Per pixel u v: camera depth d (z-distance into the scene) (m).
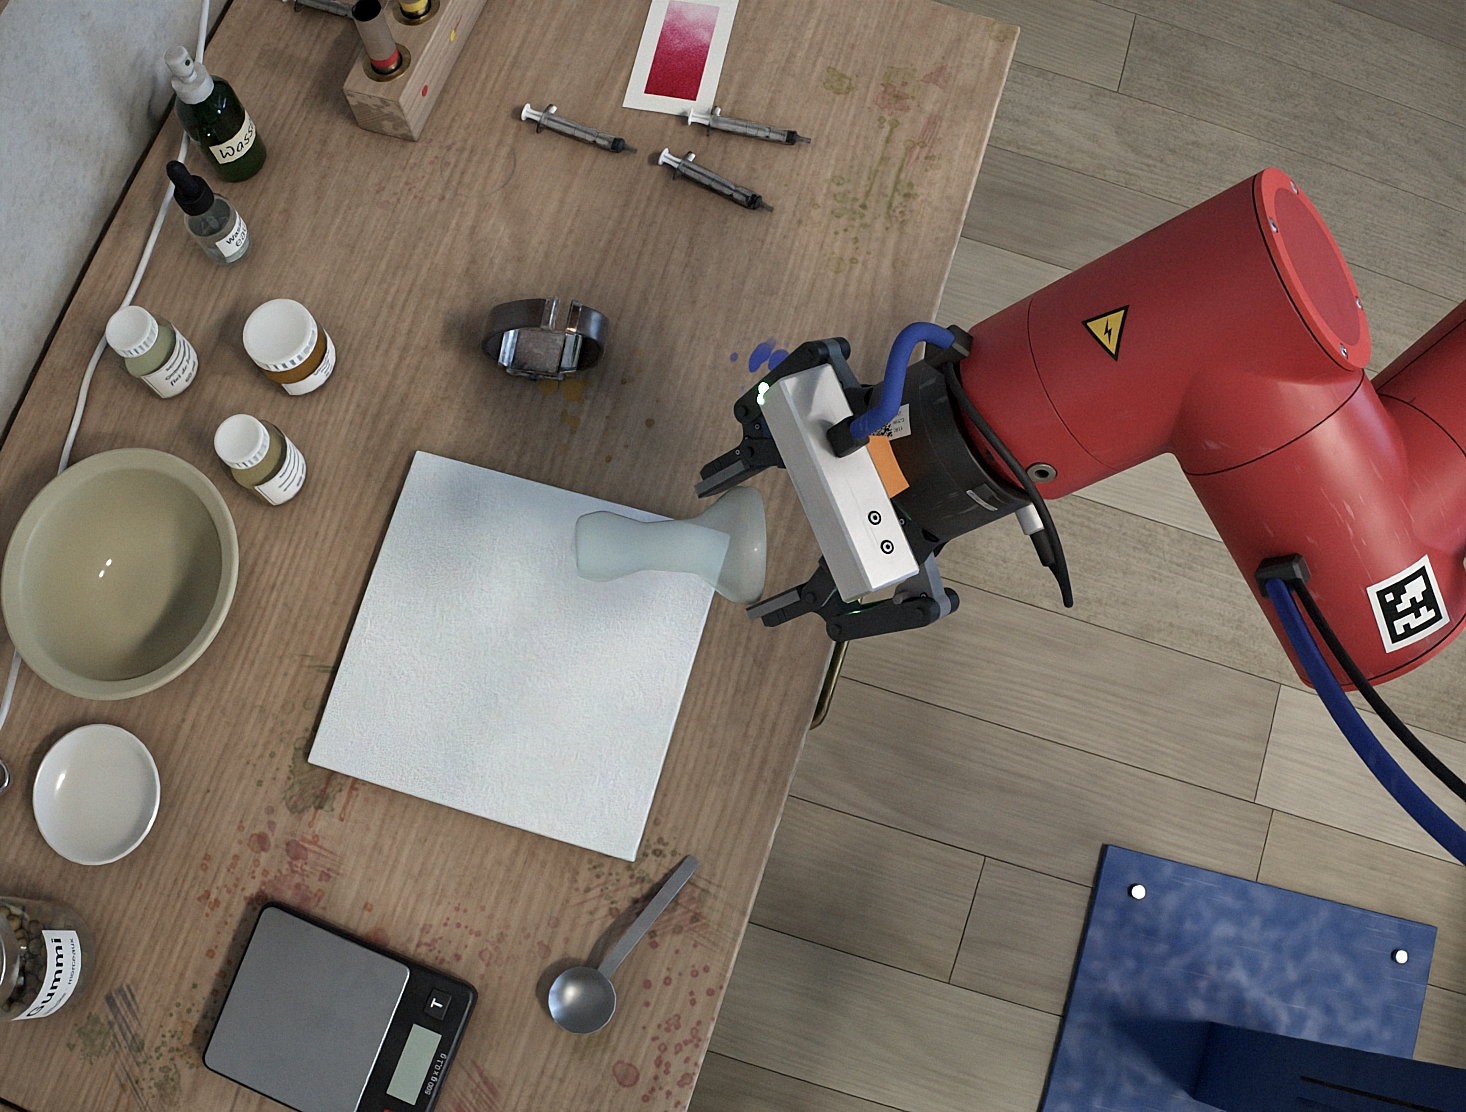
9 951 0.632
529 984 0.726
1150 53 1.937
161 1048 0.713
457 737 0.754
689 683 0.771
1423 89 1.935
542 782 0.748
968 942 1.602
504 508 0.789
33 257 0.801
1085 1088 1.544
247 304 0.831
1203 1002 1.571
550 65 0.879
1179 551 1.732
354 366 0.820
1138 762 1.660
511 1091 0.711
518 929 0.734
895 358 0.475
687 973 0.729
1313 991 1.573
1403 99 1.929
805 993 1.585
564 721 0.757
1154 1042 1.558
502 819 0.742
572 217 0.848
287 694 0.767
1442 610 0.460
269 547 0.790
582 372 0.820
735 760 0.760
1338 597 0.463
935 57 0.884
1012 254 1.841
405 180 0.855
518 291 0.834
